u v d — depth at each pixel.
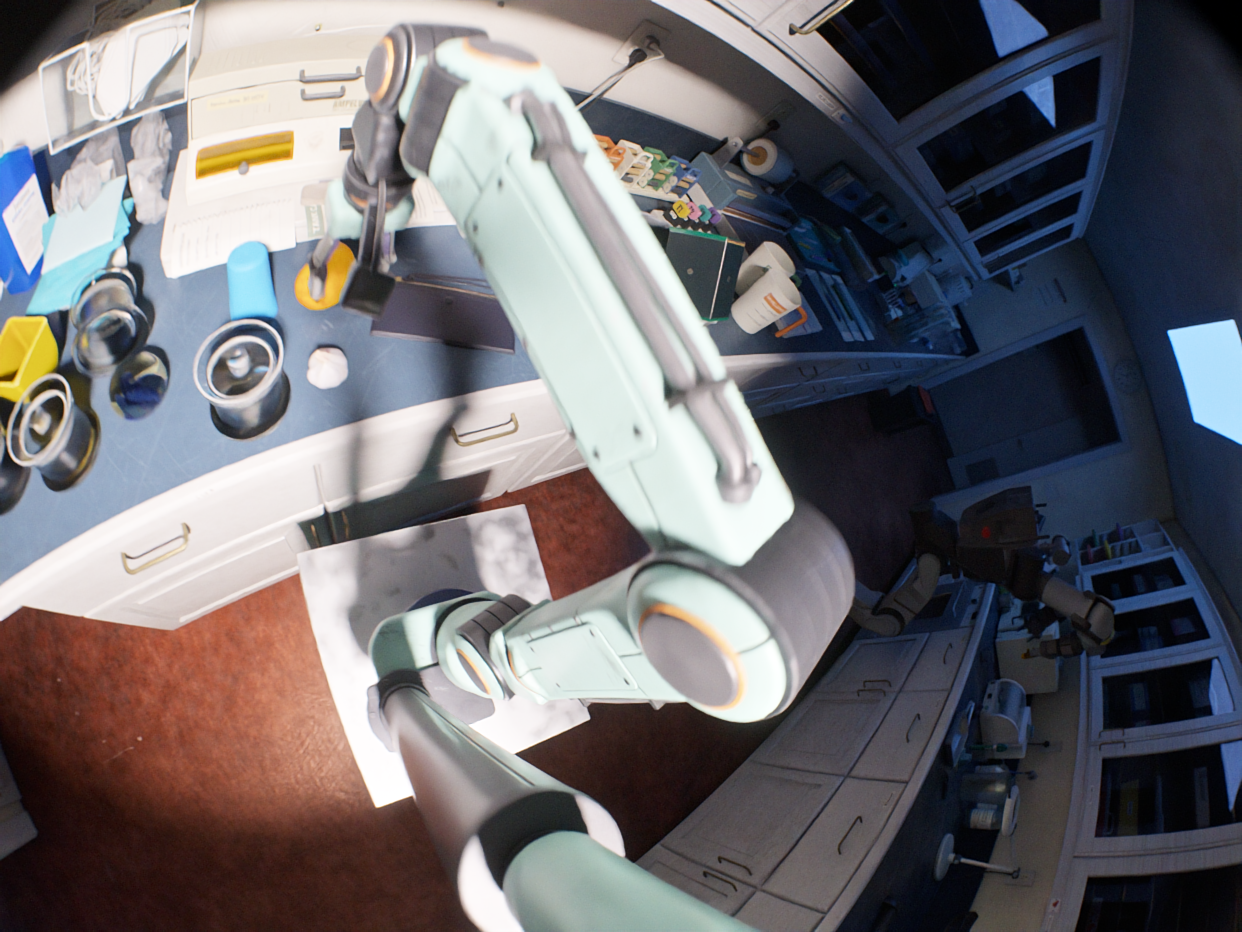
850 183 1.090
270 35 0.183
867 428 3.190
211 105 0.189
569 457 1.231
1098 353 2.077
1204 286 0.520
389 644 0.428
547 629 0.241
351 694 0.537
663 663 0.145
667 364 0.111
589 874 0.081
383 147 0.135
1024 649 1.613
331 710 1.025
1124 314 1.704
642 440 0.124
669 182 0.865
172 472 0.314
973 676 1.465
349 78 0.291
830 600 0.134
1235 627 0.821
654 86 0.628
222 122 0.226
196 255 0.299
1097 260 1.722
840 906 0.801
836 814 1.146
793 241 1.232
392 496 0.806
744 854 1.166
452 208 0.123
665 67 0.576
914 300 2.028
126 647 0.686
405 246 0.513
